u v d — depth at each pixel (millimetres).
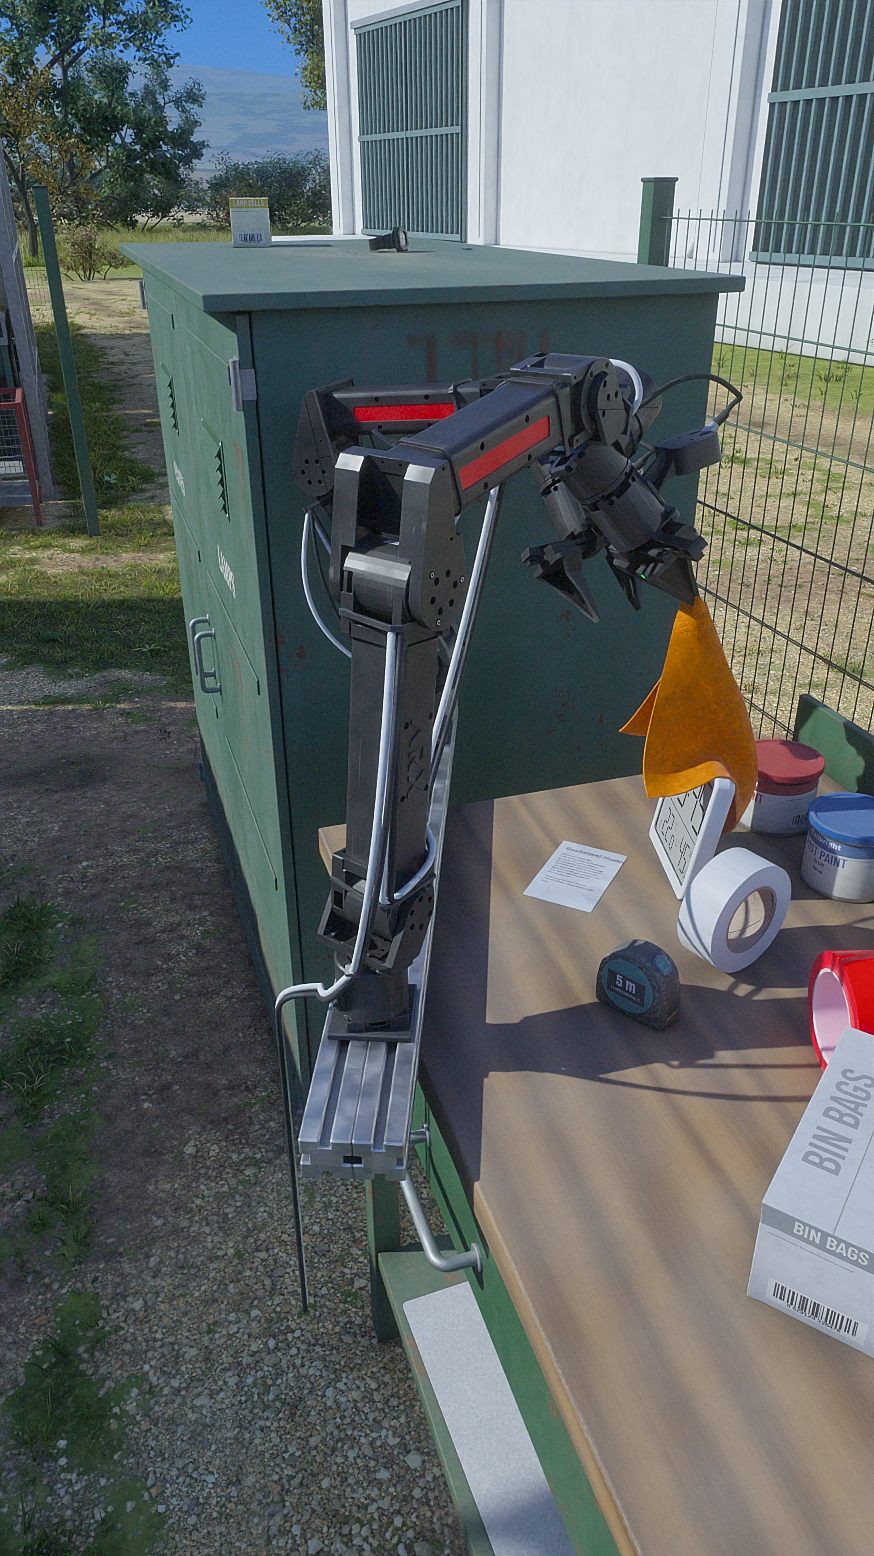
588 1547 740
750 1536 614
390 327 1378
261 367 1351
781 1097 906
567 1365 702
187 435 2089
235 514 1590
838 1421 670
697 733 1121
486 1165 845
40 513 5730
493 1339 906
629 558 1014
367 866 866
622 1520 623
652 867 1214
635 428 965
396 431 1235
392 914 866
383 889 842
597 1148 859
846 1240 678
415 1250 1574
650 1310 736
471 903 1155
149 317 2514
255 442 1391
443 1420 1358
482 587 973
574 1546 771
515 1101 904
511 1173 838
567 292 1397
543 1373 730
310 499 1443
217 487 1688
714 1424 669
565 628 1650
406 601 766
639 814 1317
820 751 1406
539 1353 732
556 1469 786
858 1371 698
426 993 1020
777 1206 700
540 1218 802
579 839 1268
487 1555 1226
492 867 1216
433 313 1386
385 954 895
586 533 1193
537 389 856
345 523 782
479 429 797
